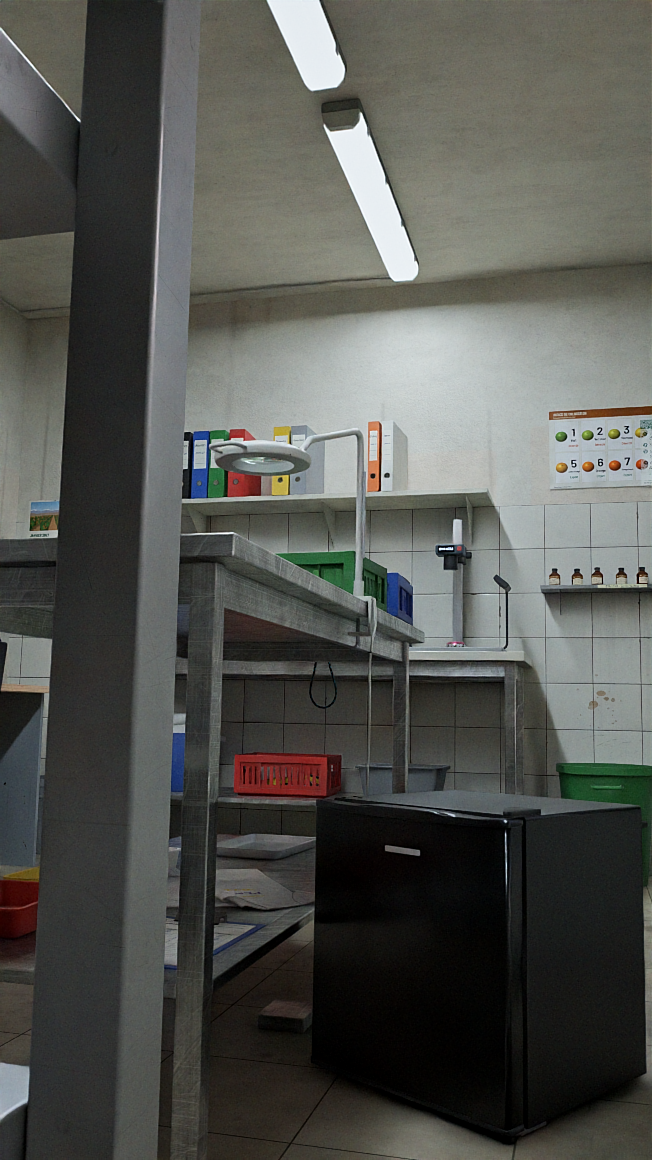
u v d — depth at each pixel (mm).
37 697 4214
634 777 3905
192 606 1441
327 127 3391
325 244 4431
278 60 3181
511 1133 1530
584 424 4523
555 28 3007
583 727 4356
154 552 366
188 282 401
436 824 1689
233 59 3180
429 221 4205
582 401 4544
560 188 3920
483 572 4555
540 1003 1610
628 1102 1715
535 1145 1536
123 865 343
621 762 4297
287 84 3303
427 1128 1592
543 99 3355
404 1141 1542
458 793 2087
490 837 1609
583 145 3621
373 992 1749
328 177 3874
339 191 3977
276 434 4576
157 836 365
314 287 4882
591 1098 1690
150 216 374
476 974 1600
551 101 3366
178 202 393
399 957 1716
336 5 2927
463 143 3625
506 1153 1506
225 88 3330
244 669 4187
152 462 365
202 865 1387
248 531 4872
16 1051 1910
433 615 4588
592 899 1741
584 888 1726
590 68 3189
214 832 1417
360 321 4869
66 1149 335
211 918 1400
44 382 5277
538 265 4595
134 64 384
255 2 2921
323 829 1878
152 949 359
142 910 352
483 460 4625
